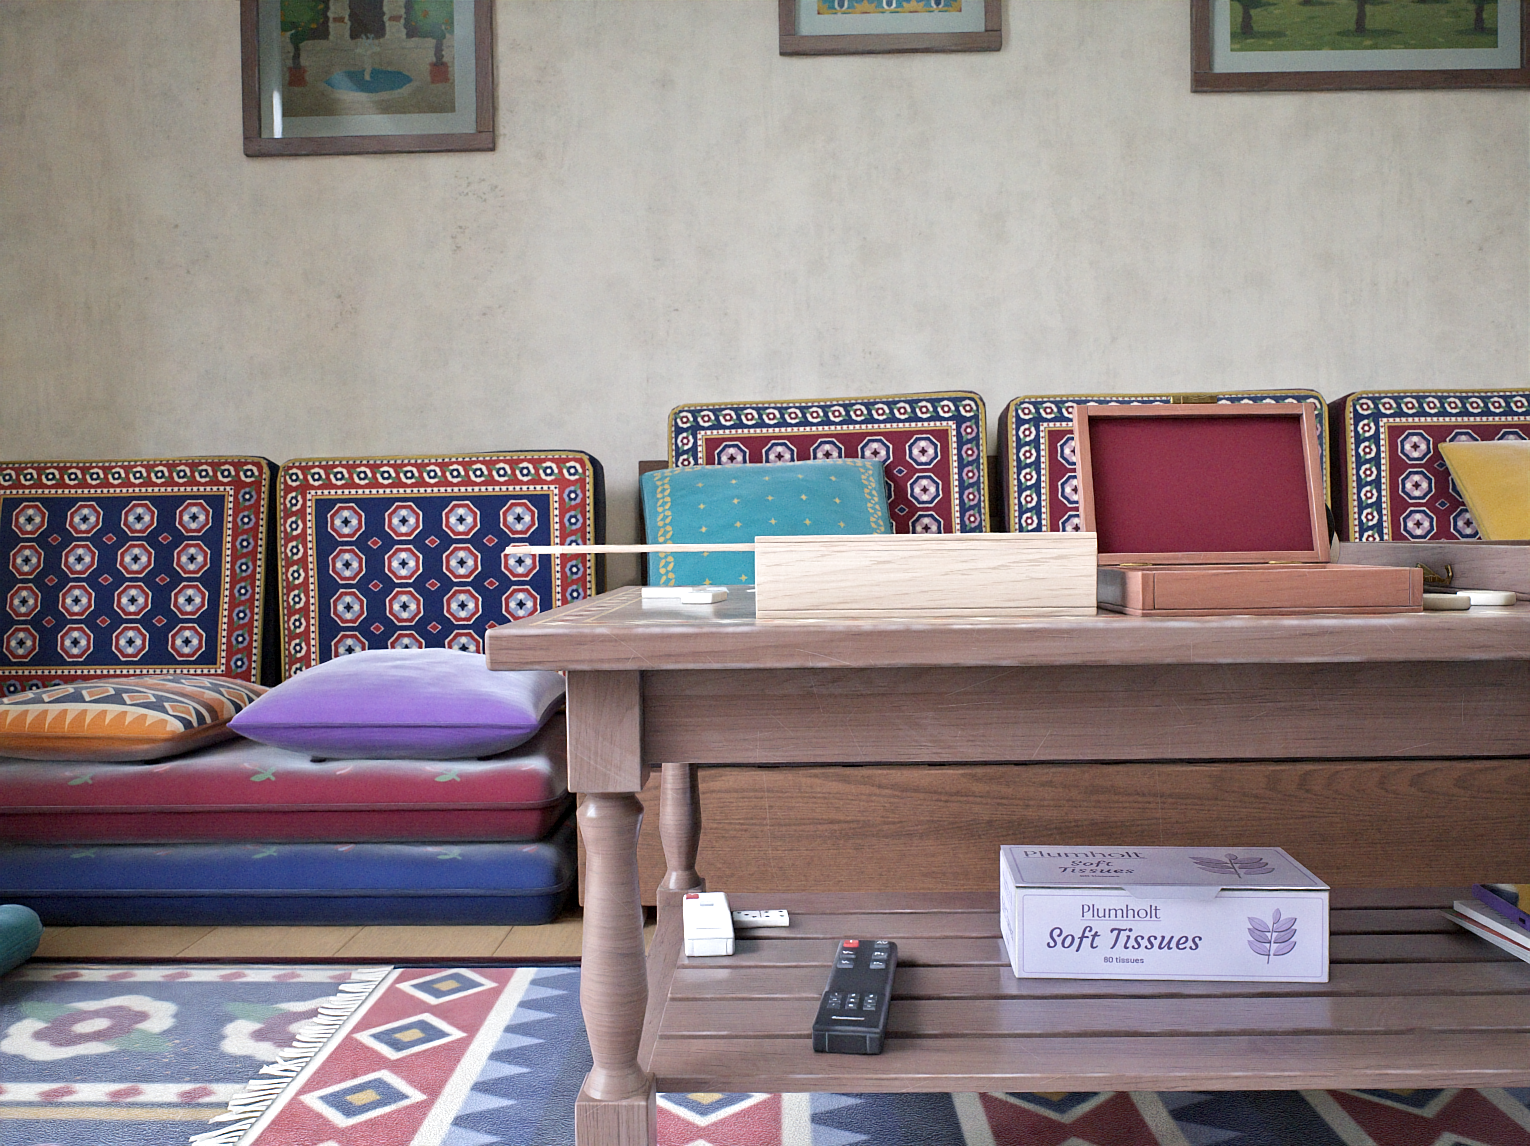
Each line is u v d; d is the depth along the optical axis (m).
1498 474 1.921
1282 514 0.837
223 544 2.097
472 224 2.272
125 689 1.695
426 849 1.615
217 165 2.279
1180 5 2.226
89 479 2.124
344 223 2.278
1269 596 0.710
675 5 2.248
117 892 1.572
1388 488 2.037
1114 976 0.932
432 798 1.580
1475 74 2.197
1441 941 1.004
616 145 2.260
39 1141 1.005
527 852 1.591
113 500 2.114
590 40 2.254
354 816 1.582
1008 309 2.255
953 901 1.136
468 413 2.286
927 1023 0.855
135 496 2.113
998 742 0.733
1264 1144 0.964
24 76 2.281
